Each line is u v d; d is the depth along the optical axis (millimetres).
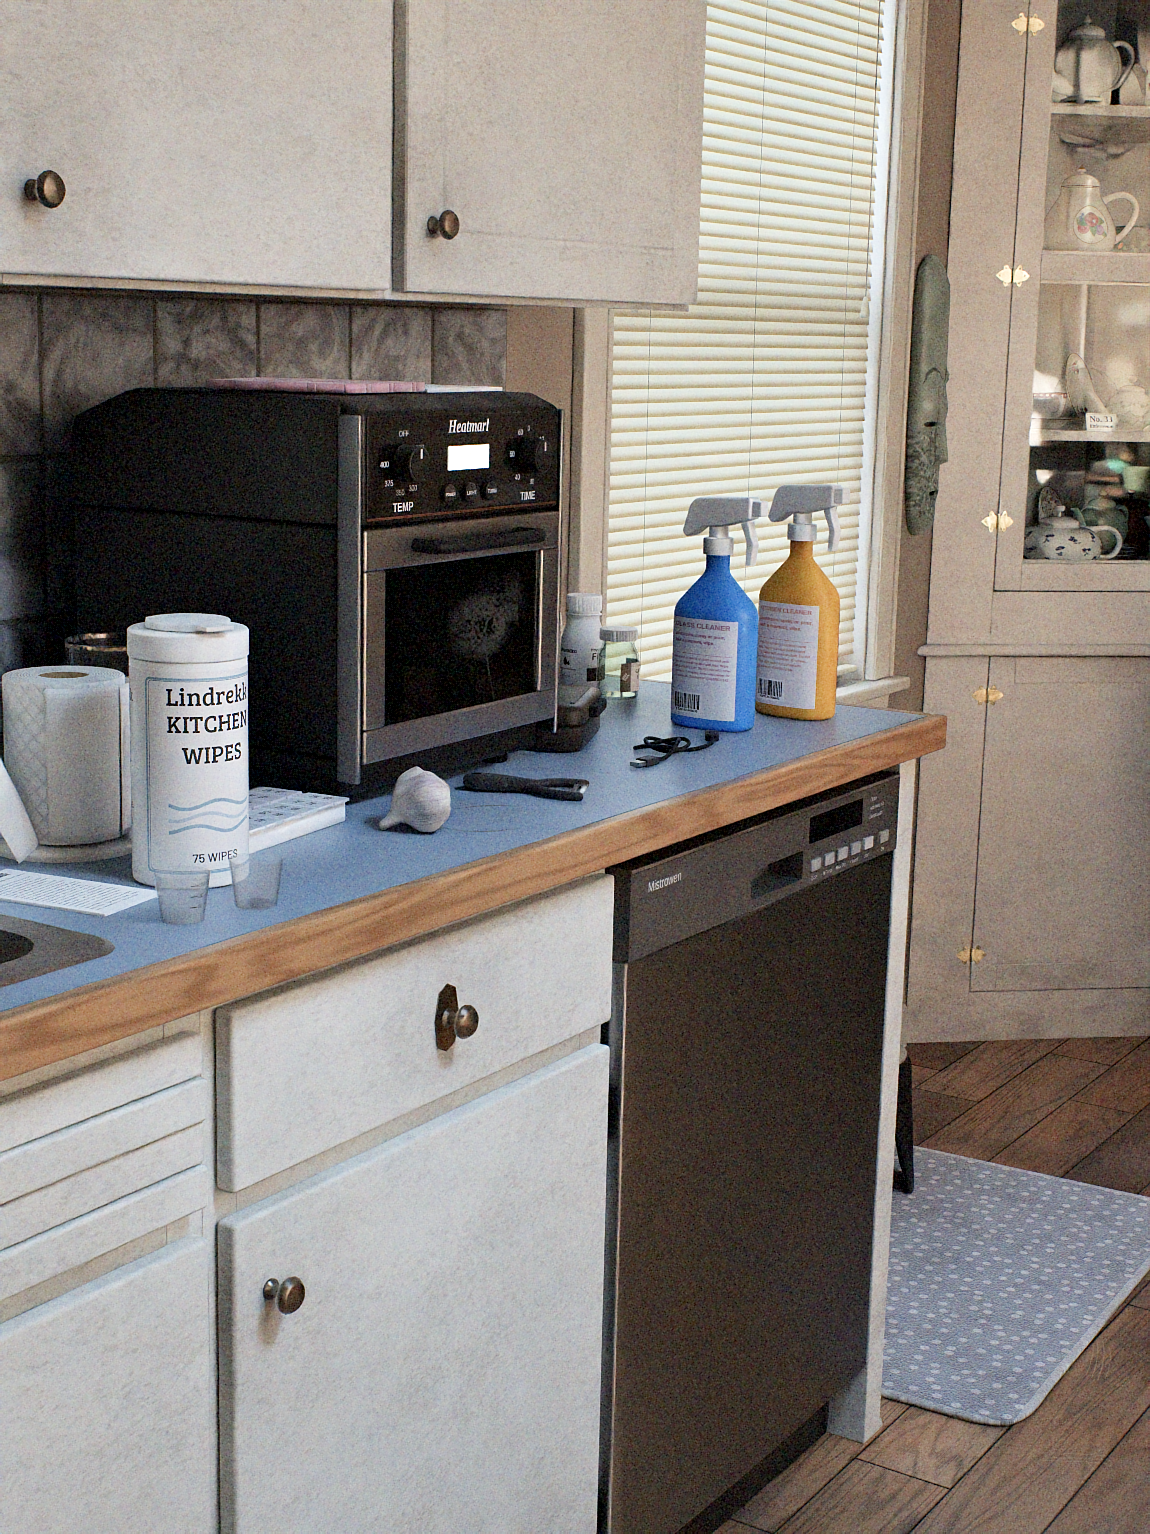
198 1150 1592
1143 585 4151
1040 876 4245
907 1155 3473
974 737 4159
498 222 2262
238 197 1933
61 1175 1471
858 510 3833
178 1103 1561
